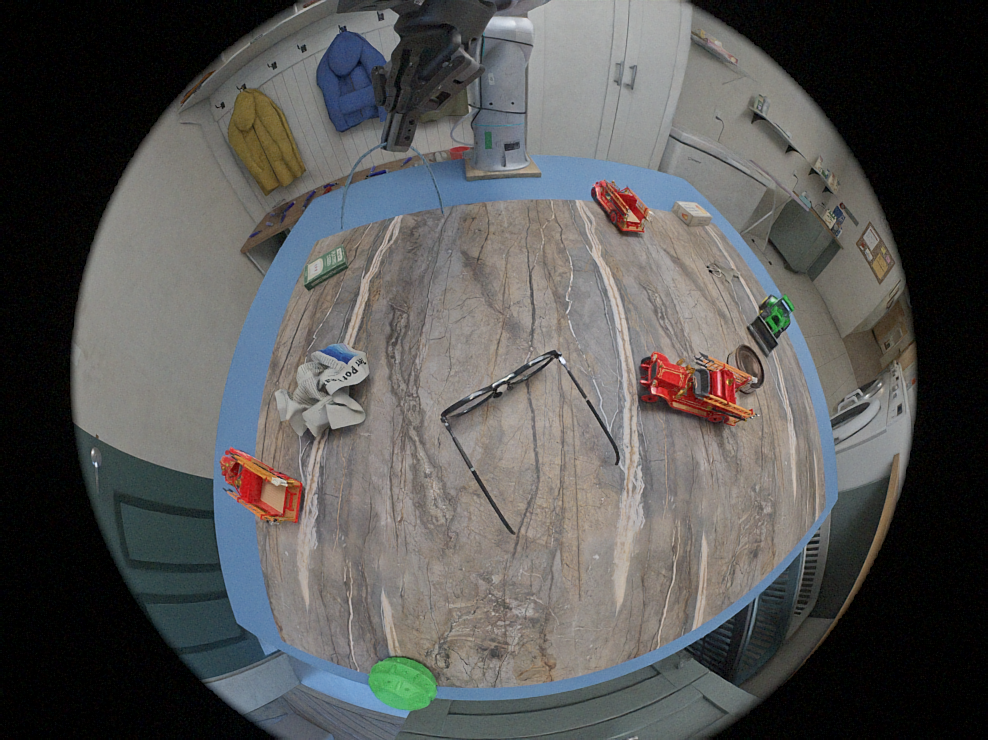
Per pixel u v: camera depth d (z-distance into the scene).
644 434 0.262
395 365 0.308
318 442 0.271
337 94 0.578
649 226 0.420
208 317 0.810
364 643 0.166
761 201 1.204
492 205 0.443
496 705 0.163
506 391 0.290
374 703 0.393
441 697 0.133
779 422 0.245
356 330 0.333
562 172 0.520
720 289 0.352
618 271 0.361
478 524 0.234
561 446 0.263
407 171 0.562
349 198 0.525
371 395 0.294
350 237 0.433
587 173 0.524
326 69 0.392
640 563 0.203
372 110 0.764
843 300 0.924
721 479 0.229
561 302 0.337
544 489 0.246
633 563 0.204
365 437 0.273
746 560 0.172
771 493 0.204
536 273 0.360
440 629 0.183
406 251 0.395
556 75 0.490
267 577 0.188
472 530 0.232
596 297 0.340
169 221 0.342
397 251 0.397
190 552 0.310
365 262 0.393
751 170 0.619
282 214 1.035
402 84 0.100
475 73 0.094
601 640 0.166
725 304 0.338
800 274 1.481
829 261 0.994
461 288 0.353
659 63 0.304
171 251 0.433
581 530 0.226
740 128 0.627
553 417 0.276
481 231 0.407
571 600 0.194
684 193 0.522
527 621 0.186
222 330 0.932
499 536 0.228
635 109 0.582
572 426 0.271
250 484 0.191
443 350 0.314
